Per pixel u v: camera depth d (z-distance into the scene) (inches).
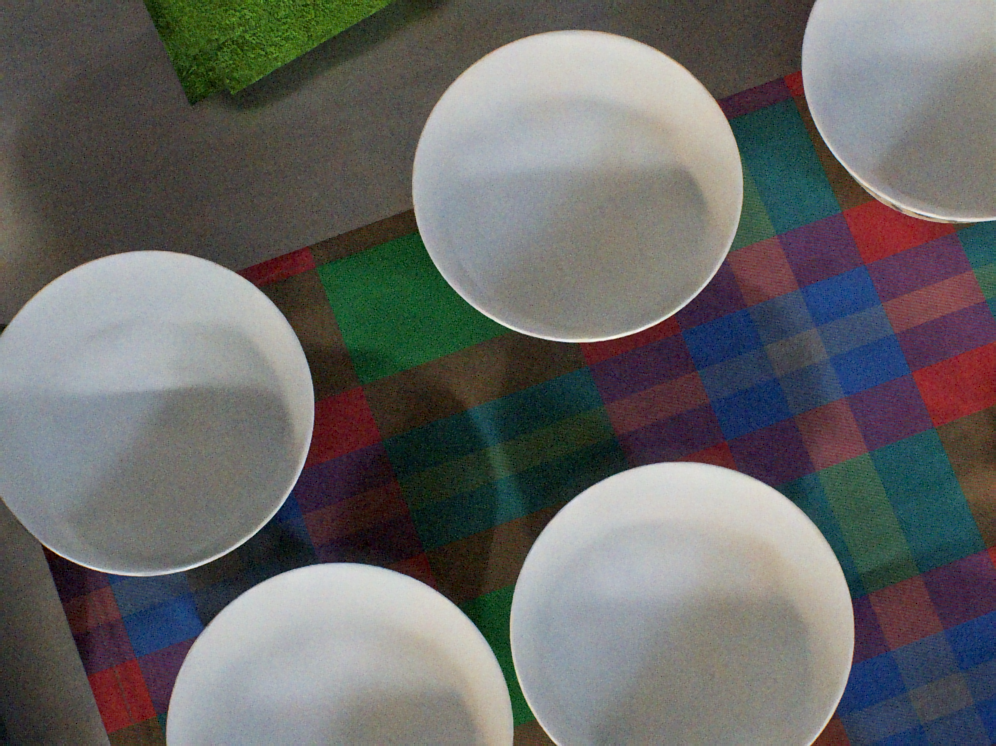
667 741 30.06
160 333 30.99
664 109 30.93
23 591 30.91
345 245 31.87
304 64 32.49
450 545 30.99
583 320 31.14
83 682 30.66
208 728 29.33
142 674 30.62
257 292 29.82
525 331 29.71
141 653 30.68
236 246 31.93
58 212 32.03
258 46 32.05
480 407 31.39
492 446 31.28
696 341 31.59
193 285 30.13
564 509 29.22
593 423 31.35
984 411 31.39
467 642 29.00
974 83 32.07
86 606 30.81
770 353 31.56
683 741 30.06
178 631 30.75
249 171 32.15
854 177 31.07
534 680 28.91
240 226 31.99
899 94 32.04
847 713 30.53
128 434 31.03
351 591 29.30
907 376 31.49
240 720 29.96
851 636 28.89
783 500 29.26
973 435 31.32
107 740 30.50
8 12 32.65
